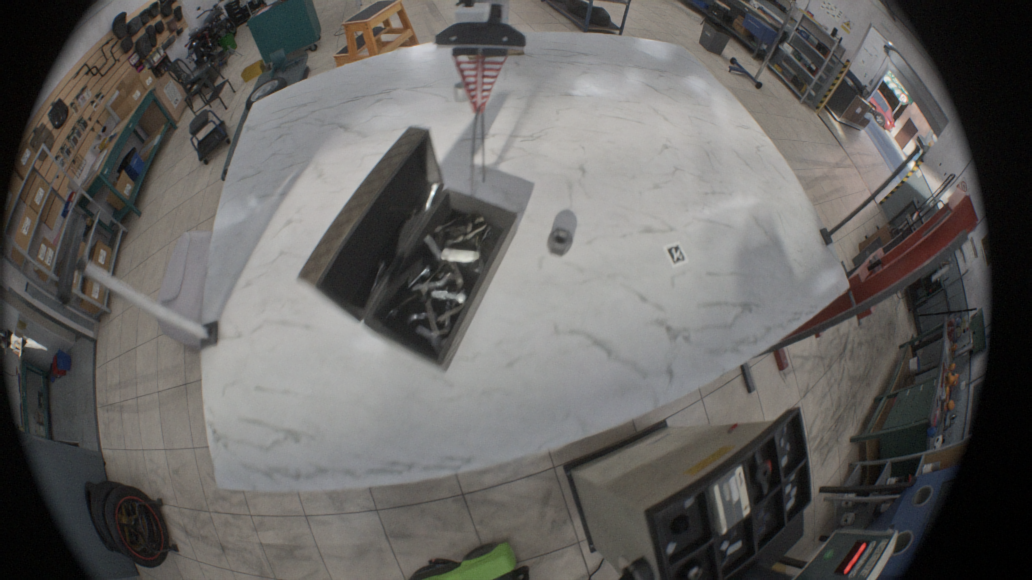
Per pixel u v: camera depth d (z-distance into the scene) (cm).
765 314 58.9
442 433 51.3
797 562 64.4
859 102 215.7
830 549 23.2
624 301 59.9
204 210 179.1
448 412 52.6
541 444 50.8
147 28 119.3
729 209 69.2
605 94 83.4
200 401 130.2
